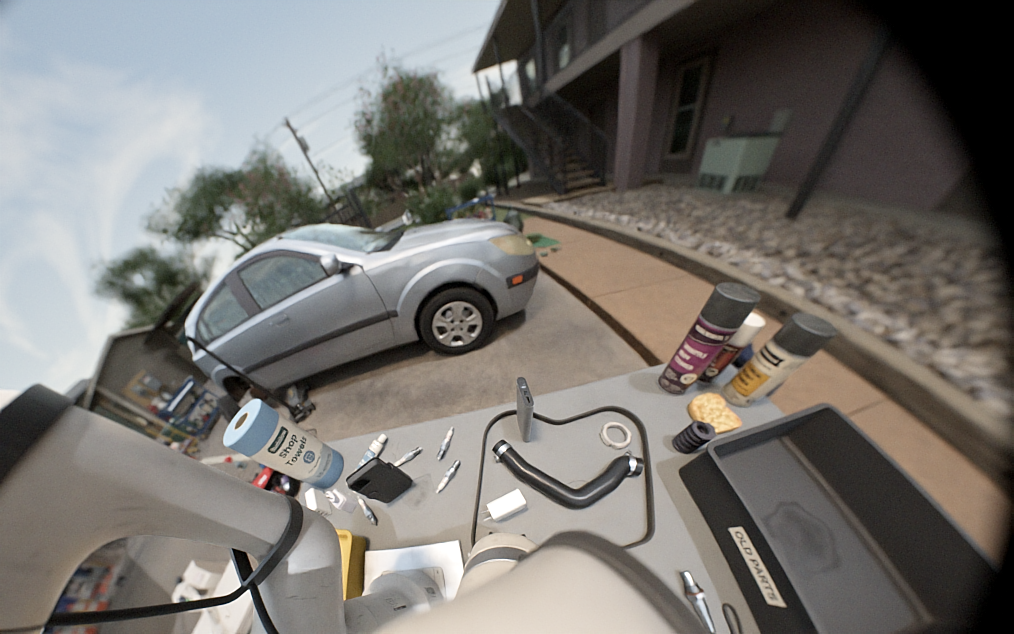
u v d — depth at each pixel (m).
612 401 0.387
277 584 0.125
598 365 1.222
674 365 0.305
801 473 0.156
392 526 0.404
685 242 1.277
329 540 0.170
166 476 0.072
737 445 0.204
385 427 1.580
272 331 1.523
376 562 0.355
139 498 0.061
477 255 1.173
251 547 0.122
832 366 0.453
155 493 0.067
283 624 0.107
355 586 0.321
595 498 0.280
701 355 0.249
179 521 0.078
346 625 0.149
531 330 1.657
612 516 0.274
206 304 1.444
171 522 0.075
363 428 1.659
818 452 0.142
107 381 3.453
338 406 1.969
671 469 0.270
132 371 4.055
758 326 0.192
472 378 1.567
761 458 0.200
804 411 0.145
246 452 0.345
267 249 1.210
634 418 0.338
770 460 0.191
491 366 1.572
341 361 1.821
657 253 1.497
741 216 1.219
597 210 2.414
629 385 0.390
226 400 2.018
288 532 0.133
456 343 1.680
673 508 0.238
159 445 0.078
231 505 0.101
